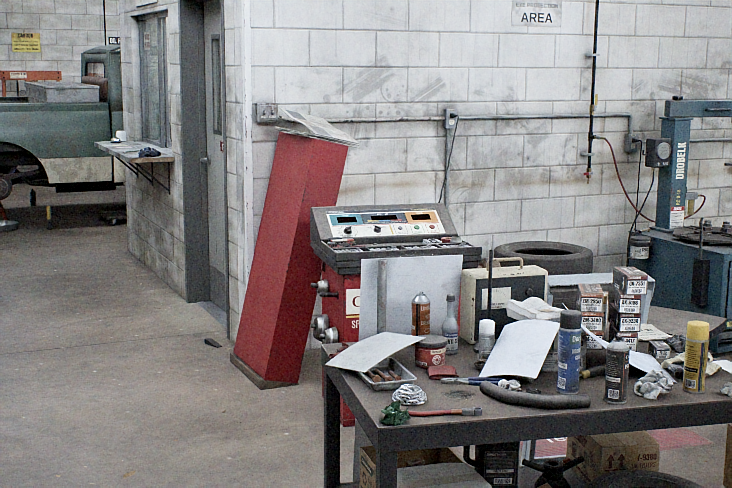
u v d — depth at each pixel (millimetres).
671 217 6269
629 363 3088
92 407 4807
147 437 4432
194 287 6867
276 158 5413
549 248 6077
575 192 6378
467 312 3497
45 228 9836
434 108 5853
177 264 7080
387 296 3494
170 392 5032
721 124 6785
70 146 9601
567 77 6203
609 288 6627
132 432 4490
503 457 3468
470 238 6109
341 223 4754
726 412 2958
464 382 3065
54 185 10266
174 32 6693
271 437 4443
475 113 5974
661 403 2913
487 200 6114
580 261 5687
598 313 3425
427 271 3498
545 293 3546
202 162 6724
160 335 6067
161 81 7508
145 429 4527
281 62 5416
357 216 4811
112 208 11181
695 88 6639
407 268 3476
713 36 6626
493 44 5944
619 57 6340
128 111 8306
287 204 5160
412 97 5781
